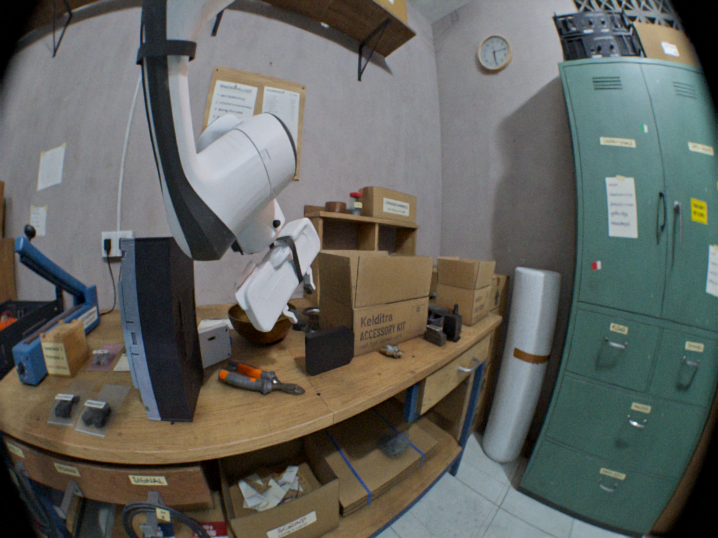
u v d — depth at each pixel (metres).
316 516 0.533
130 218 0.611
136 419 0.211
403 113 1.467
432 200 1.732
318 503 0.534
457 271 0.836
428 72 1.622
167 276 0.244
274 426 0.314
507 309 1.330
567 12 0.533
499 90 1.223
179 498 0.211
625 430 0.298
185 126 0.131
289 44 0.933
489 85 1.286
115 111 0.468
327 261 0.657
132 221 0.619
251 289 0.321
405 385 0.478
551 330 0.862
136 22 0.389
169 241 0.243
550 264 1.054
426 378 0.566
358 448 0.942
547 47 0.793
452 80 1.568
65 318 0.229
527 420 0.910
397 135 1.447
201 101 0.736
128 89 0.486
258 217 0.310
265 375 0.416
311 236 0.442
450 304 0.871
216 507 0.552
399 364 0.542
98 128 0.422
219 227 0.191
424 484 0.786
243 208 0.212
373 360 0.561
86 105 0.337
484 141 1.410
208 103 0.751
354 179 1.274
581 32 0.366
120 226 0.581
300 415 0.349
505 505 0.693
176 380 0.255
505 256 1.344
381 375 0.493
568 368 0.638
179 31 0.083
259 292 0.333
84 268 0.461
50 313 0.248
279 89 0.941
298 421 0.334
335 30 1.074
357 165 1.277
